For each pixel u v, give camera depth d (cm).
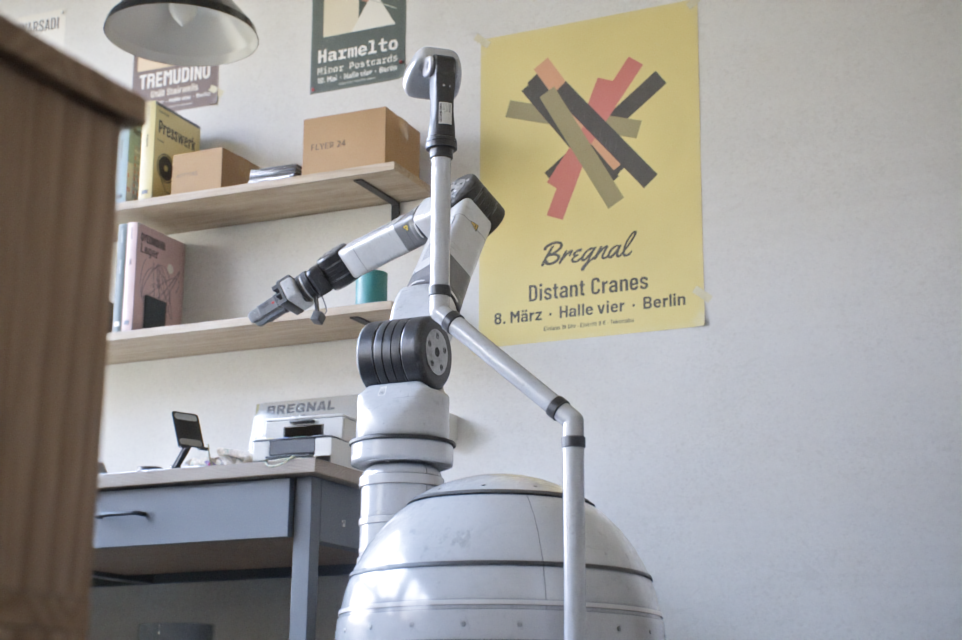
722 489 382.4
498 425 410.5
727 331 390.6
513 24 435.6
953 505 360.0
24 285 107.7
